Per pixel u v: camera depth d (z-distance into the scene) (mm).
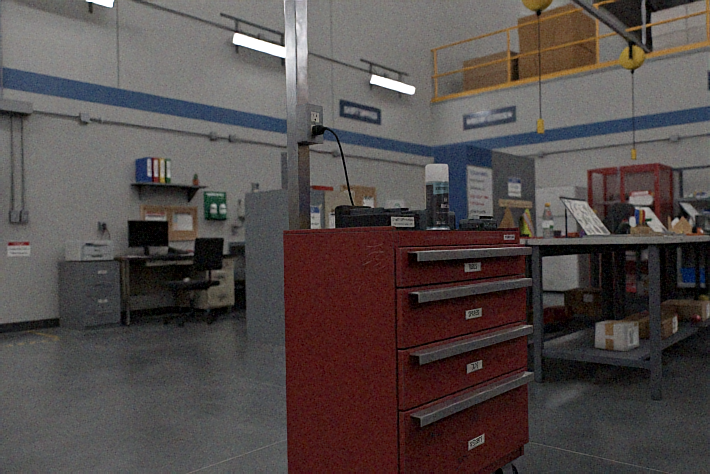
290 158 1829
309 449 1664
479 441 1706
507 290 1846
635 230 4224
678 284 8411
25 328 6264
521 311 1914
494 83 11432
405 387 1452
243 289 7806
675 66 8931
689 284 8318
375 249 1496
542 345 3570
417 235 1532
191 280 6661
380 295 1487
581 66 10702
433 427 1538
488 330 1756
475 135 11209
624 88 9420
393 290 1459
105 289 6255
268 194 5129
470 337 1680
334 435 1599
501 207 7607
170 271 7463
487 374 1747
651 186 9172
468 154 7029
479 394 1646
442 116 11694
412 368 1474
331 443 1607
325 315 1616
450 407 1537
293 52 1814
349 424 1562
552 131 10210
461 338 1644
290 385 1714
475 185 7110
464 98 11345
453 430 1607
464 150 6995
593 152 9753
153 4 7394
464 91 11874
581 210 4110
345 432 1572
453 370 1612
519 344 1900
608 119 9589
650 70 9163
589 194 9050
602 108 9649
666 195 8744
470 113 11275
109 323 6306
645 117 9217
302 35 1828
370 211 1607
